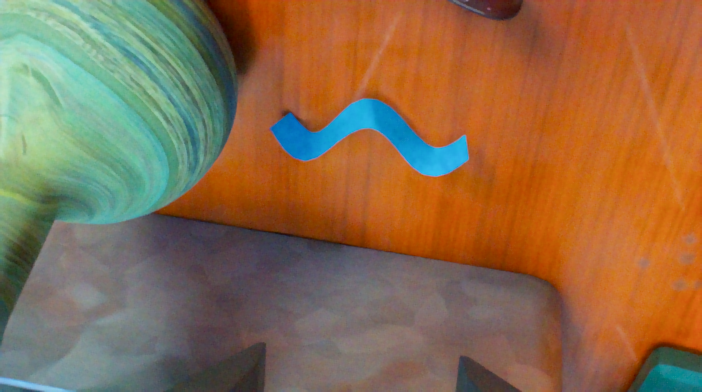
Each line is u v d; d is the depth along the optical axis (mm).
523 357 332
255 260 362
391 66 313
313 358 328
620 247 344
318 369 325
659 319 364
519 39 297
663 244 339
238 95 333
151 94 267
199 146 285
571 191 332
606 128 312
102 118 264
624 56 293
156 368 323
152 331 335
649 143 313
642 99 302
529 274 362
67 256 360
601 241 344
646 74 296
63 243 365
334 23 306
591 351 383
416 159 322
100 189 273
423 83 314
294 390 318
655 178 321
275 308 344
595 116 310
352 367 326
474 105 316
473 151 329
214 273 356
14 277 243
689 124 305
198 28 278
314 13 305
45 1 262
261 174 355
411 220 355
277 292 350
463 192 342
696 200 324
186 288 350
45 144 261
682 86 296
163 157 277
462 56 305
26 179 257
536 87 307
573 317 372
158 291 349
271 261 362
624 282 355
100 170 269
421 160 322
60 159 263
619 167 321
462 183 339
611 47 292
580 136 316
